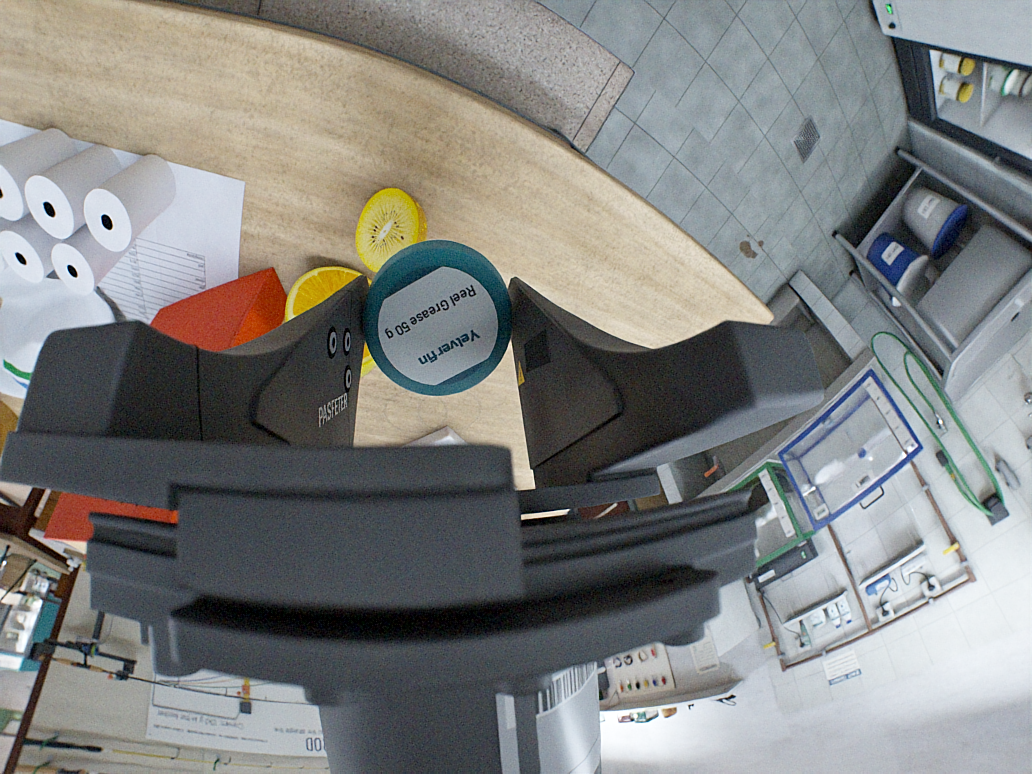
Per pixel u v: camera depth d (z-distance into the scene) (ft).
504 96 2.757
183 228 0.604
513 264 0.917
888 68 2.261
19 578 1.940
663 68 2.647
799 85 2.661
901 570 3.239
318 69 0.488
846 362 5.148
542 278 0.964
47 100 0.261
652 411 0.179
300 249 0.753
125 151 0.419
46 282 0.466
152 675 2.965
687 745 5.786
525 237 0.865
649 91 2.823
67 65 0.247
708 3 2.122
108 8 0.230
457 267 0.380
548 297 1.015
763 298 5.215
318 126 0.570
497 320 0.423
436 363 0.437
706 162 3.431
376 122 0.599
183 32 0.328
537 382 0.368
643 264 0.982
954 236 2.740
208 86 0.423
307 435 0.241
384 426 1.298
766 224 4.133
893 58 2.148
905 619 3.051
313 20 1.873
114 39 0.269
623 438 0.211
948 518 2.883
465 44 2.355
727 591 5.749
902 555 3.436
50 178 0.271
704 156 3.375
